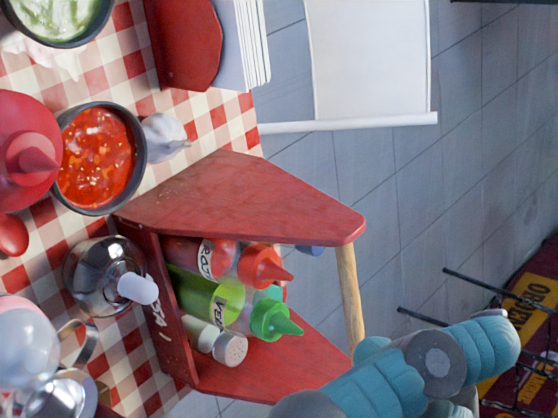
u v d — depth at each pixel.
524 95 3.434
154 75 0.785
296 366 0.850
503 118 3.310
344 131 2.377
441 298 3.216
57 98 0.701
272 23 2.003
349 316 0.724
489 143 3.255
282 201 0.740
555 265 3.811
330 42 1.109
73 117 0.647
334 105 1.153
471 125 3.078
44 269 0.731
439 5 2.666
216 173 0.821
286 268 2.293
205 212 0.746
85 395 0.710
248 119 0.913
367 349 0.227
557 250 3.928
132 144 0.719
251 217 0.721
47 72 0.687
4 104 0.458
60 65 0.696
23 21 0.607
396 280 2.865
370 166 2.542
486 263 3.520
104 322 0.805
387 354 0.174
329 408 0.162
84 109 0.653
